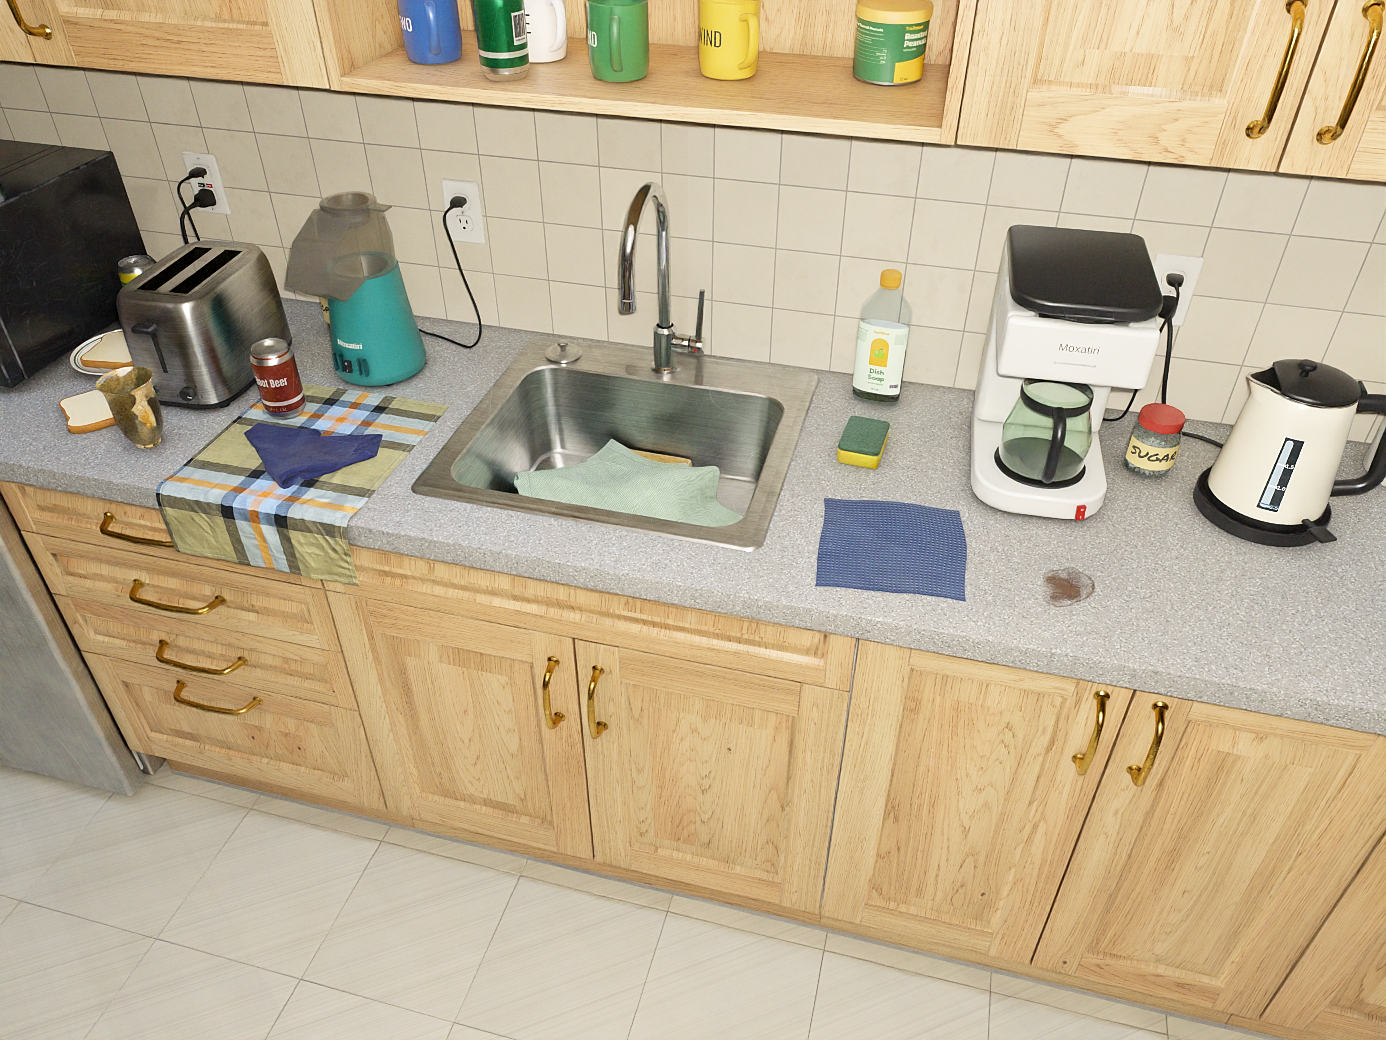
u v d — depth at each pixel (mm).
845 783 1615
